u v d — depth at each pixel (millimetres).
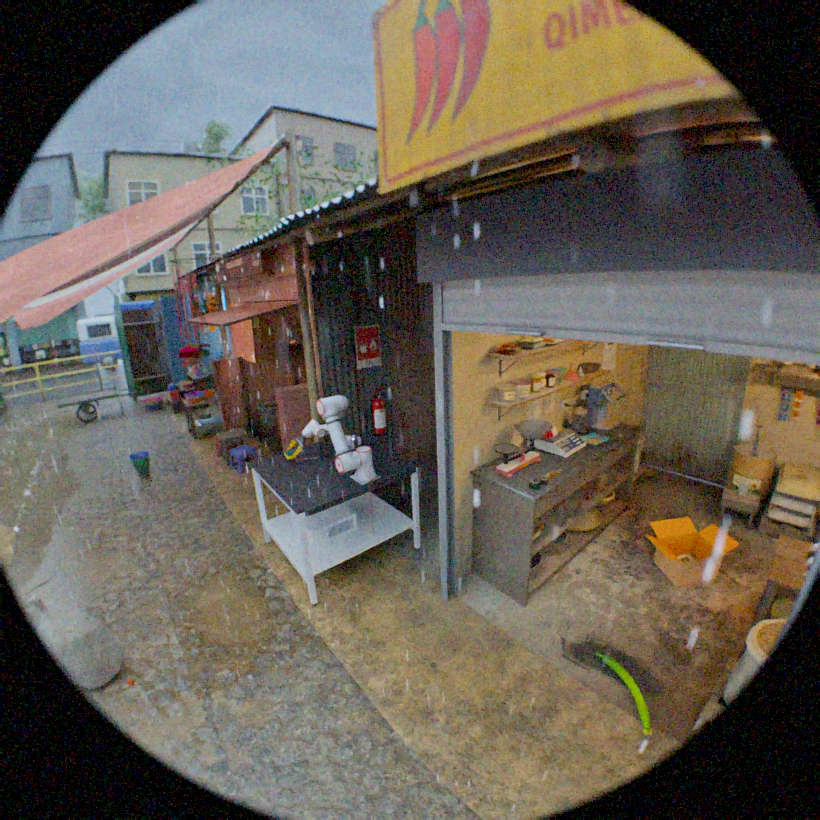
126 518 3727
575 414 3245
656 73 498
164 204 2654
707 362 3706
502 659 2124
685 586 2514
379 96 987
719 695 1559
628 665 1983
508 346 2512
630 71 526
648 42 487
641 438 3858
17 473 4752
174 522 3670
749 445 3395
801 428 3043
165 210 2743
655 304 1286
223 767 1516
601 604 2461
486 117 753
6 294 2541
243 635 2355
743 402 3425
